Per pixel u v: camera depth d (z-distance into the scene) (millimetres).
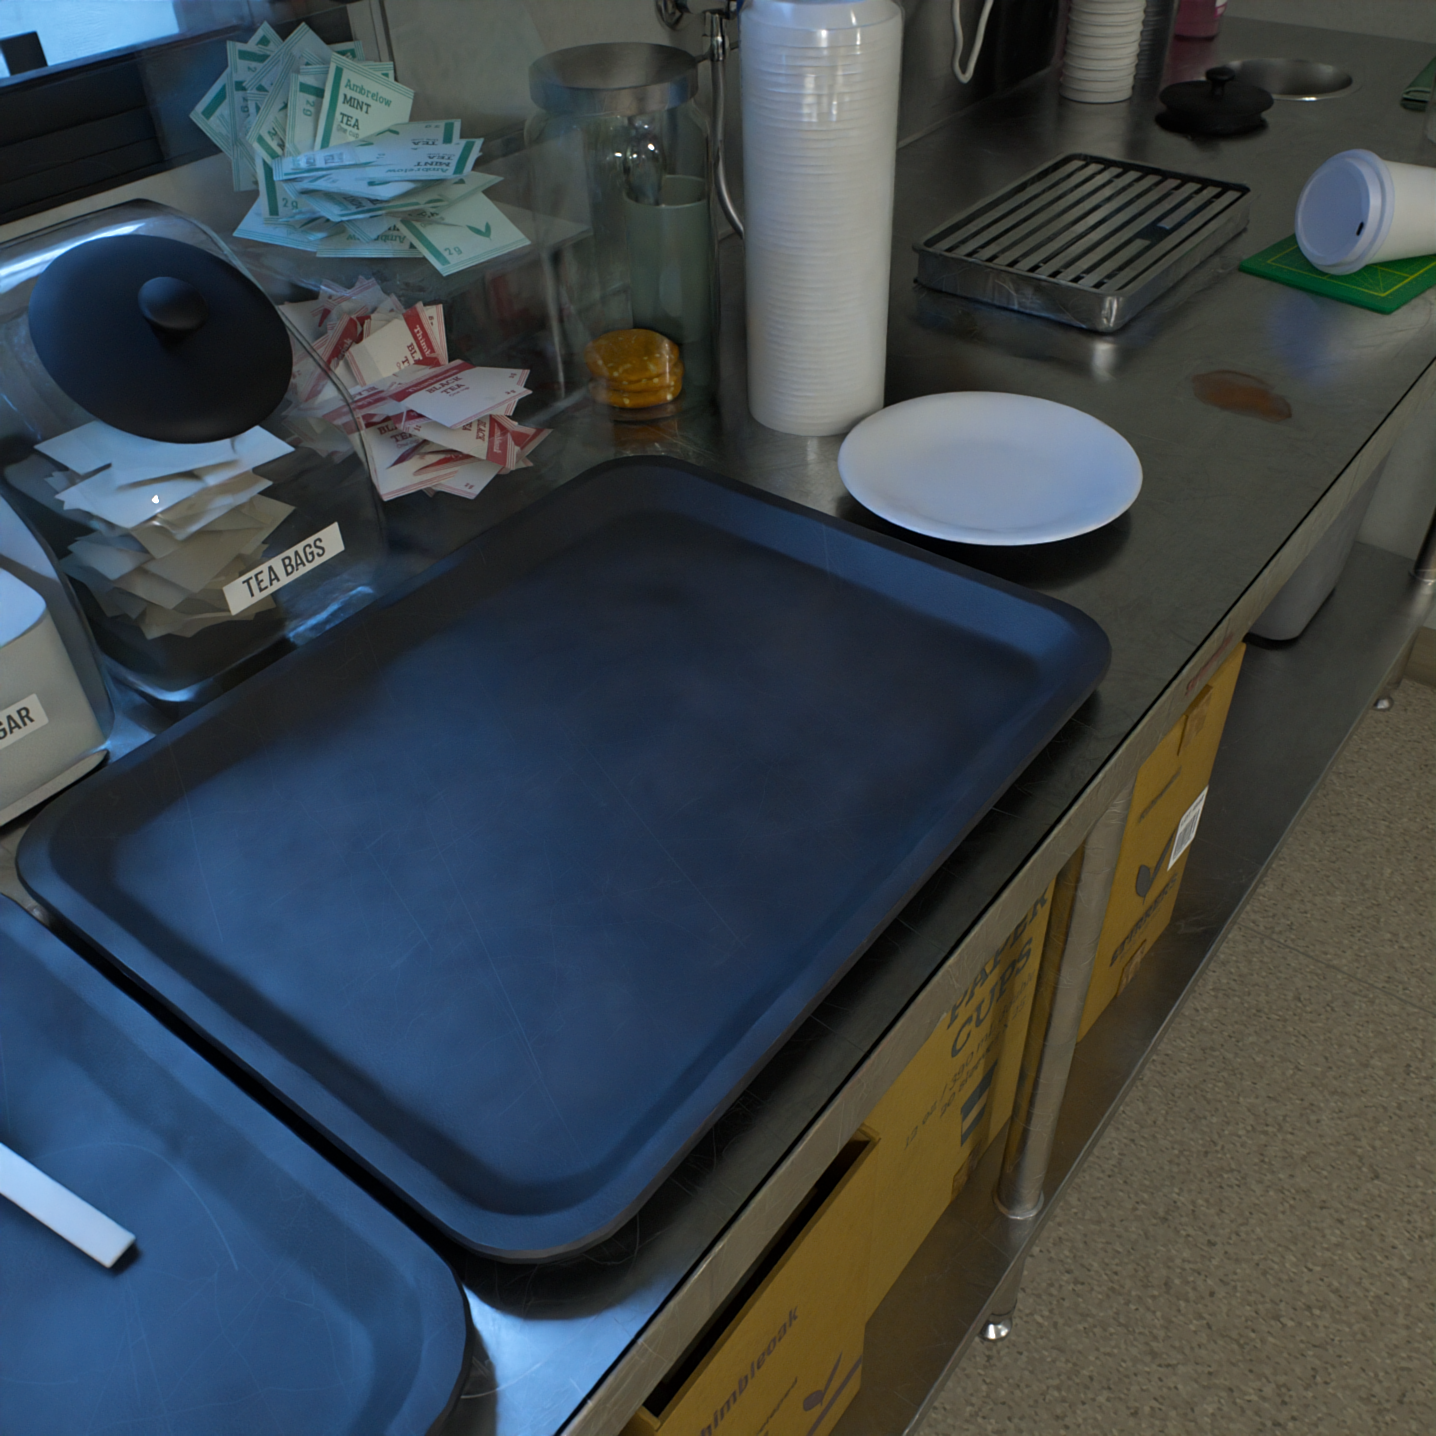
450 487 835
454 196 756
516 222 998
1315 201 1081
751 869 609
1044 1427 1278
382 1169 477
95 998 538
